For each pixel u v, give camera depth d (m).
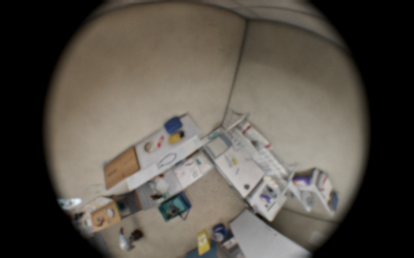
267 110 0.723
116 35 0.125
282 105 0.559
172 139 0.640
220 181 1.910
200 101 0.820
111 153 0.487
